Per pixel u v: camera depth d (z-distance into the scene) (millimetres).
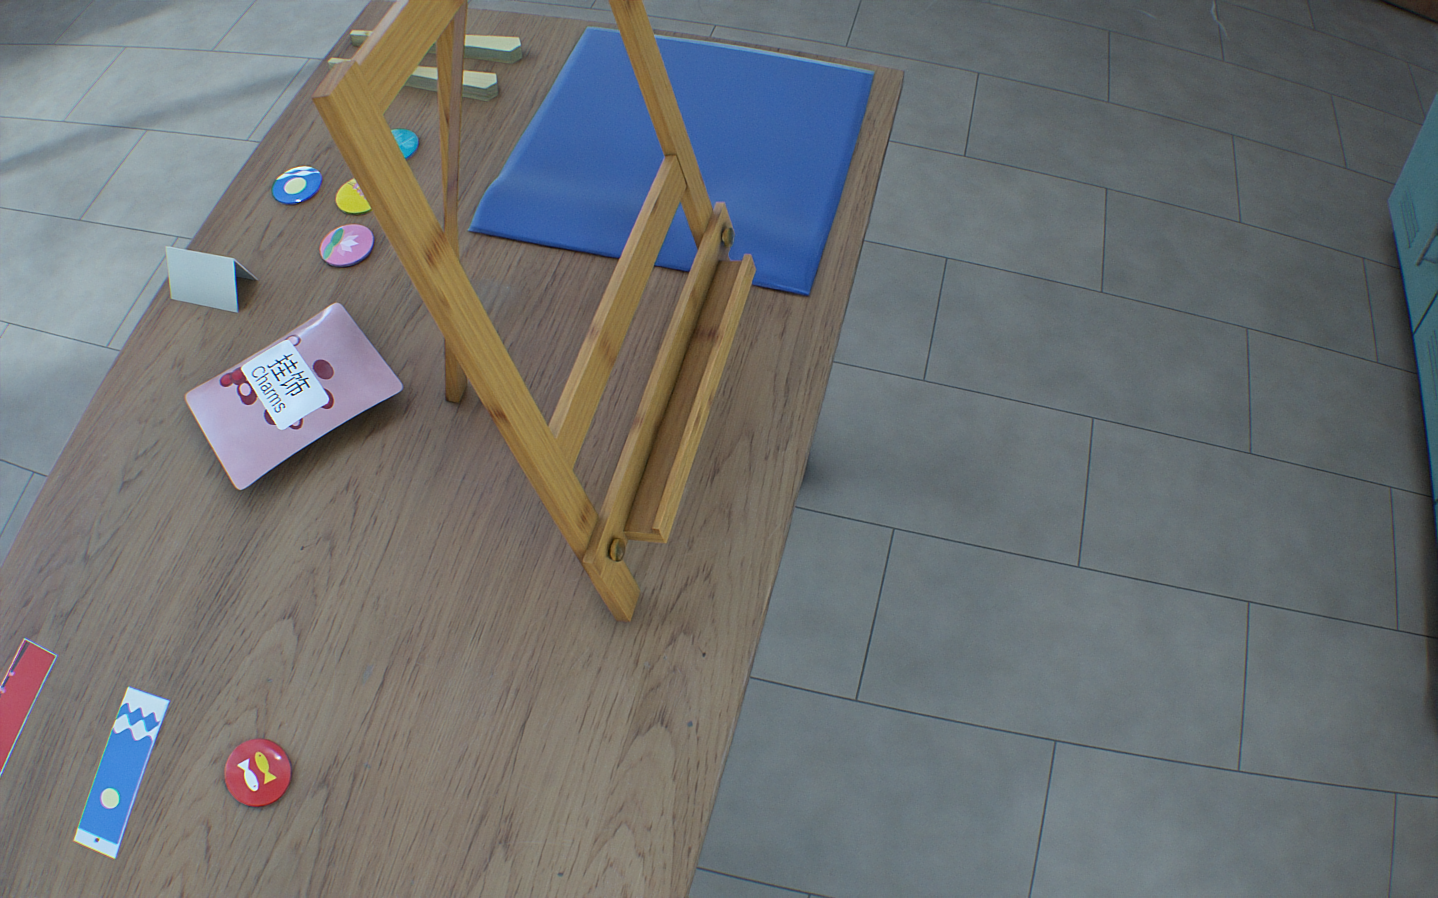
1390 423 2029
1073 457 1971
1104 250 2256
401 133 1289
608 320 893
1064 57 2623
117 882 798
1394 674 1726
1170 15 2767
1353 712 1690
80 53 2664
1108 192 2354
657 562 990
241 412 1023
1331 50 2746
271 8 2724
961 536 1880
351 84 581
